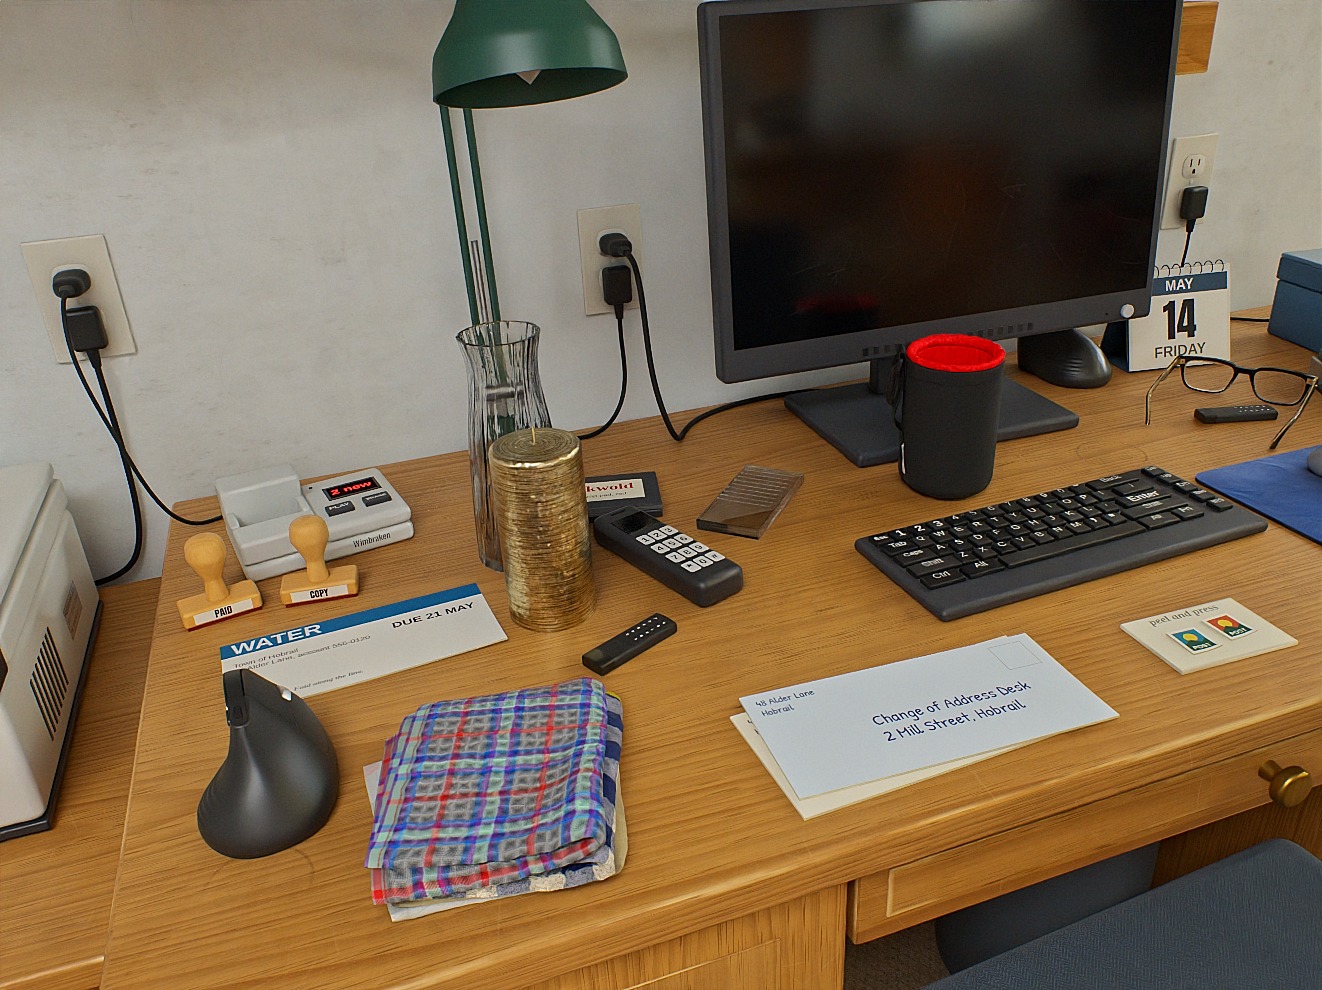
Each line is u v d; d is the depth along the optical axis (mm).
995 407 941
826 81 953
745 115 942
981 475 963
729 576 836
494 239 1092
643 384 1217
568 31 650
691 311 1200
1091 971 879
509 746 644
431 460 1130
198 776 688
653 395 1227
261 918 578
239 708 638
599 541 931
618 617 832
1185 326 1249
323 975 543
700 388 1244
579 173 1094
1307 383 1114
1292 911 922
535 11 648
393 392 1123
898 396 972
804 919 648
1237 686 714
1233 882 954
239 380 1065
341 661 795
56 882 718
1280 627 773
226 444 1086
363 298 1073
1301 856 977
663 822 628
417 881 560
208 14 929
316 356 1081
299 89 976
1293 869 964
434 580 900
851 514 968
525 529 779
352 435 1127
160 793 675
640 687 749
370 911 579
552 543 785
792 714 706
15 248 953
